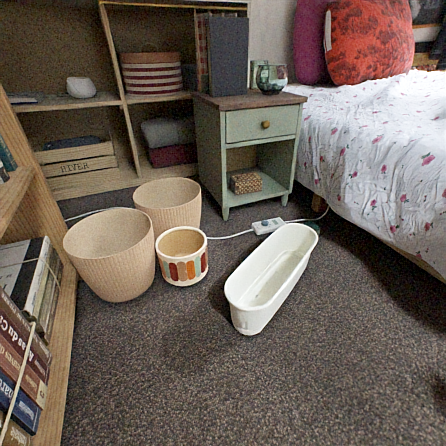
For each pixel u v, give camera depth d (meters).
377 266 0.877
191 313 0.733
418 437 0.501
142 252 0.706
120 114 1.528
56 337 0.584
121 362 0.620
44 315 0.567
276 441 0.493
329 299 0.766
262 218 1.131
